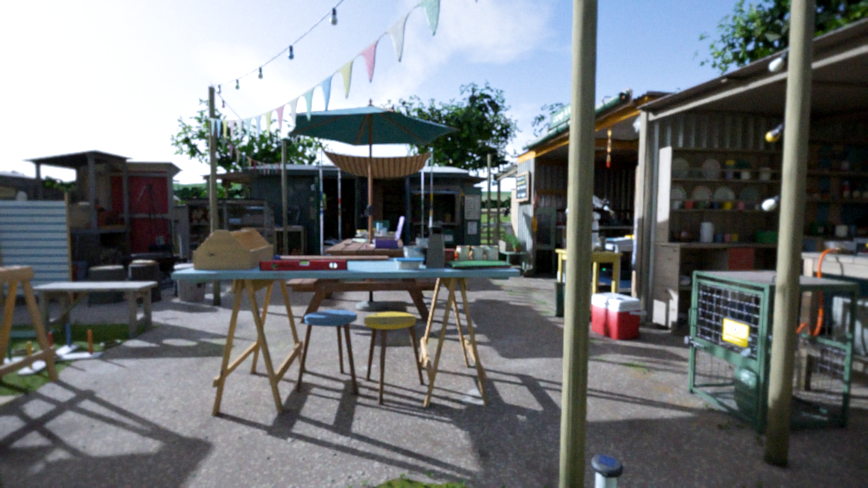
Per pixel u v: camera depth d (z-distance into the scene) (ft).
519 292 18.867
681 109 11.241
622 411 7.274
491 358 9.998
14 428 6.471
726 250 11.949
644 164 12.883
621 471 3.668
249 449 6.001
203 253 7.050
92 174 22.470
